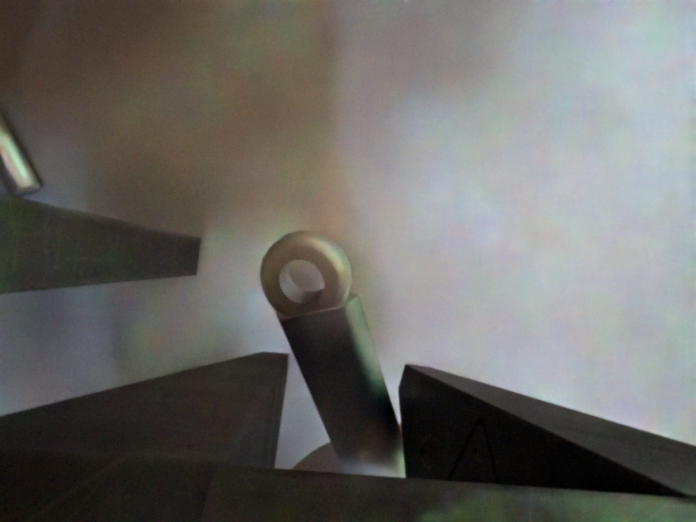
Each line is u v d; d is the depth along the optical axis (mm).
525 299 313
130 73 288
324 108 295
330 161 298
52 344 303
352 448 119
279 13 288
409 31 292
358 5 289
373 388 113
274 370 82
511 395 81
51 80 286
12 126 288
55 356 304
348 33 290
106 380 307
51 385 306
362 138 297
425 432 99
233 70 290
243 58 290
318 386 113
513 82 298
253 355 109
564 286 313
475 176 303
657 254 313
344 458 121
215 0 285
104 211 296
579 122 302
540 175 304
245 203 299
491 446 65
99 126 290
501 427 63
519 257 309
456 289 310
